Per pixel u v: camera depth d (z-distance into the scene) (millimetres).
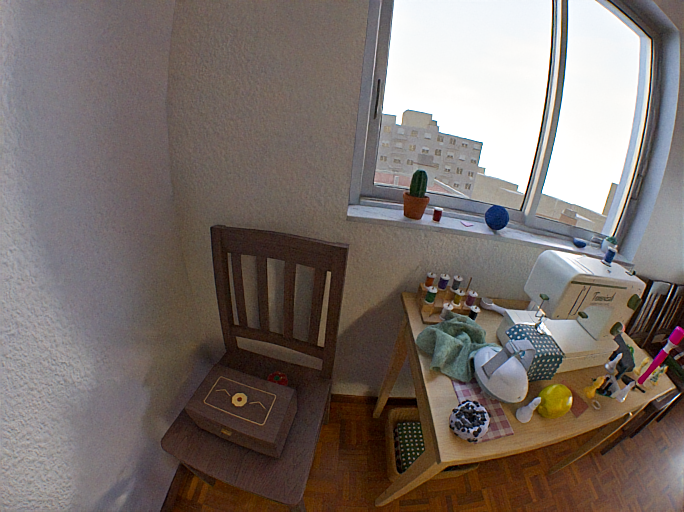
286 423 536
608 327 415
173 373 718
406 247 729
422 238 713
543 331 484
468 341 507
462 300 685
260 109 558
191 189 665
